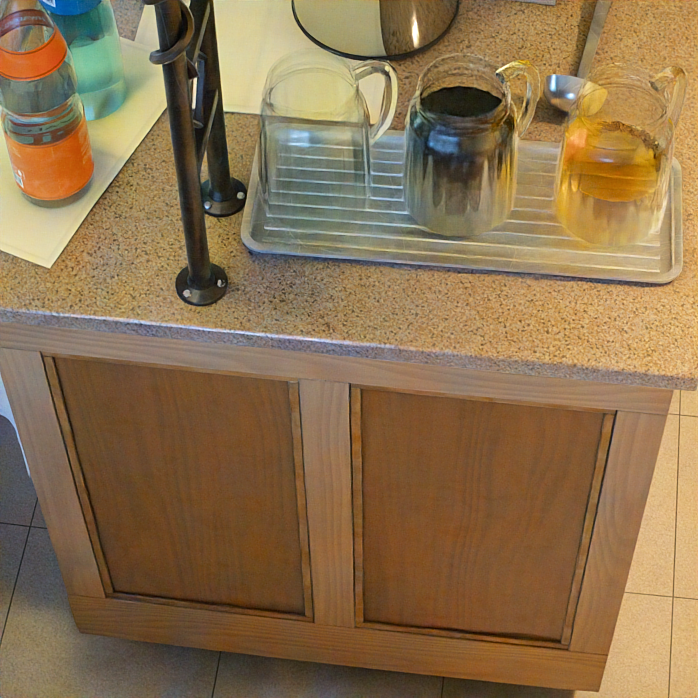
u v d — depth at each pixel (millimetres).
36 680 2564
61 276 1856
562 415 1911
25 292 1844
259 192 1916
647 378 1785
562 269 1840
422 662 2426
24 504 2740
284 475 2086
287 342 1816
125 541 2271
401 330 1811
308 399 1936
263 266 1861
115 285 1848
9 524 2719
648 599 2634
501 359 1792
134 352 1906
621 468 1967
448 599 2283
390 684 2558
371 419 1965
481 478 2035
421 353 1801
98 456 2107
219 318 1822
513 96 2001
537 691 2549
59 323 1841
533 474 2014
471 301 1832
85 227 1895
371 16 1980
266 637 2426
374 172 1928
